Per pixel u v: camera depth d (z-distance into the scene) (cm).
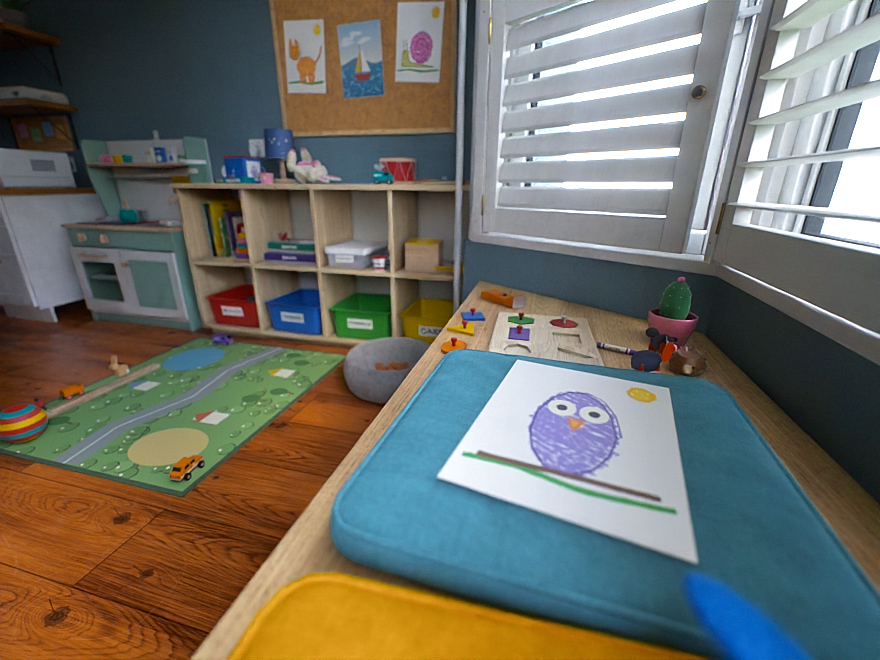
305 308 194.7
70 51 223.9
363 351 167.2
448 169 191.8
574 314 102.6
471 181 144.2
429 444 42.9
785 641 16.4
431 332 181.4
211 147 220.6
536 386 54.3
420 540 31.9
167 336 213.6
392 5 174.2
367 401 150.8
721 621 16.3
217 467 114.8
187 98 214.9
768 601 26.8
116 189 241.9
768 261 60.5
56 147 247.1
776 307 62.3
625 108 89.9
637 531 31.7
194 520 97.0
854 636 25.1
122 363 181.2
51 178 227.3
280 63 194.7
